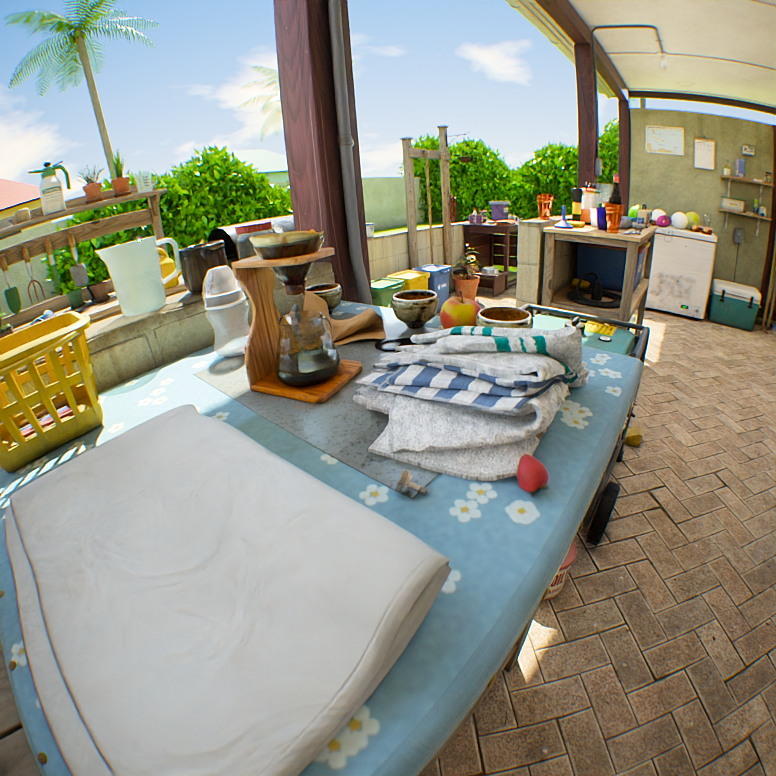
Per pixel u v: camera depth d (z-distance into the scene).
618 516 1.256
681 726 0.567
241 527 0.215
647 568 1.032
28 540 0.209
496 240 4.734
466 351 0.361
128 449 0.304
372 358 0.502
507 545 0.226
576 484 0.267
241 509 0.224
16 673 0.125
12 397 0.386
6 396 0.379
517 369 0.314
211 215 7.211
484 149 12.703
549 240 1.638
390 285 2.914
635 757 0.541
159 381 0.494
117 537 0.221
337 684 0.143
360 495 0.278
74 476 0.271
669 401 1.910
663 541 1.116
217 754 0.109
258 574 0.193
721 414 1.725
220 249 0.611
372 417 0.373
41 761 0.081
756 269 2.854
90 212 5.489
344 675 0.146
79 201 1.471
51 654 0.139
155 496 0.258
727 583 0.892
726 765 0.404
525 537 0.230
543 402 0.288
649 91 2.868
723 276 3.140
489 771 0.603
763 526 1.037
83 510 0.243
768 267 2.800
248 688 0.139
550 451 0.305
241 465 0.258
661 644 0.797
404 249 3.564
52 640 0.144
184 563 0.205
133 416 0.408
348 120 0.680
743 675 0.610
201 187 6.806
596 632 0.886
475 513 0.253
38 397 0.313
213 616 0.174
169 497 0.255
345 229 0.796
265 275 0.429
